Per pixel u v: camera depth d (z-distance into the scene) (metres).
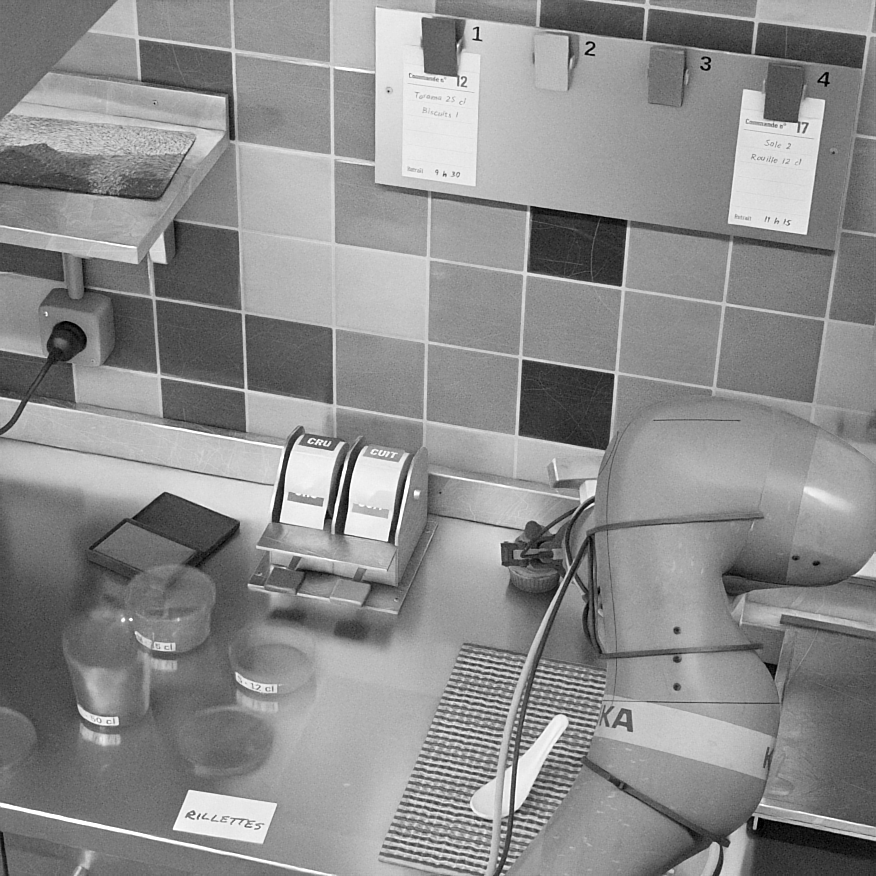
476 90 2.199
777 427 1.652
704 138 2.164
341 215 2.356
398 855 2.083
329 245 2.382
